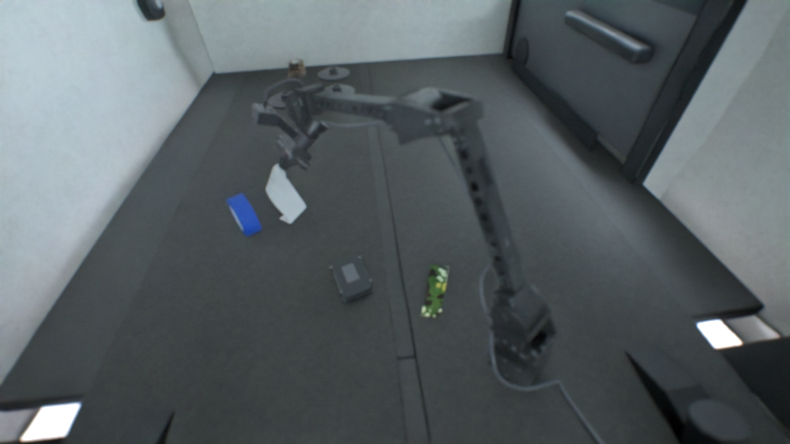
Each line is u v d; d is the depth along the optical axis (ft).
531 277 2.846
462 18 6.169
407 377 2.315
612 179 3.798
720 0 2.593
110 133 4.217
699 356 2.329
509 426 2.062
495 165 3.994
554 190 3.644
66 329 2.626
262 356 2.416
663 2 3.159
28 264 3.006
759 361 2.139
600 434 2.015
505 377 2.271
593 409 2.114
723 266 2.902
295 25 5.929
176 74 5.883
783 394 2.008
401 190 3.707
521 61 6.009
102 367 2.378
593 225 3.258
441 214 3.420
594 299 2.679
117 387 2.278
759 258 2.993
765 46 2.809
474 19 6.203
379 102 2.075
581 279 2.818
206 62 6.381
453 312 2.631
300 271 2.952
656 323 2.516
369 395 2.213
